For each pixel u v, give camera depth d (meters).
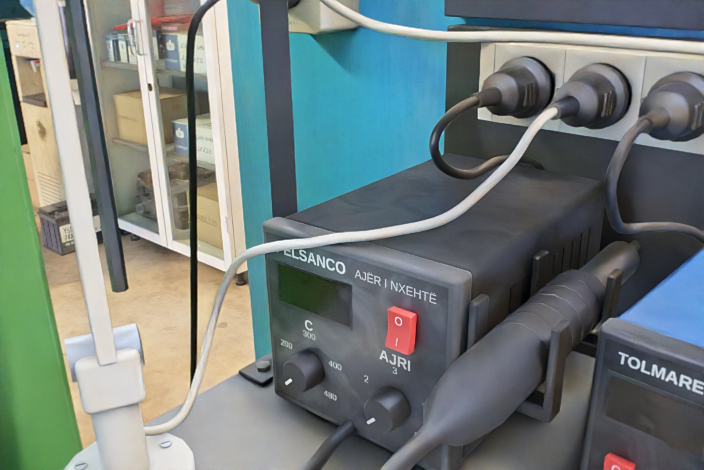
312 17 0.596
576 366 0.460
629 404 0.307
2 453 0.455
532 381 0.292
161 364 2.165
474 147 0.560
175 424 0.394
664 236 0.478
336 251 0.350
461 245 0.347
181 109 2.875
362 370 0.365
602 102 0.406
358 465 0.374
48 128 3.115
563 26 0.504
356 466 0.373
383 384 0.358
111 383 0.324
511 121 0.485
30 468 0.473
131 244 3.093
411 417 0.352
